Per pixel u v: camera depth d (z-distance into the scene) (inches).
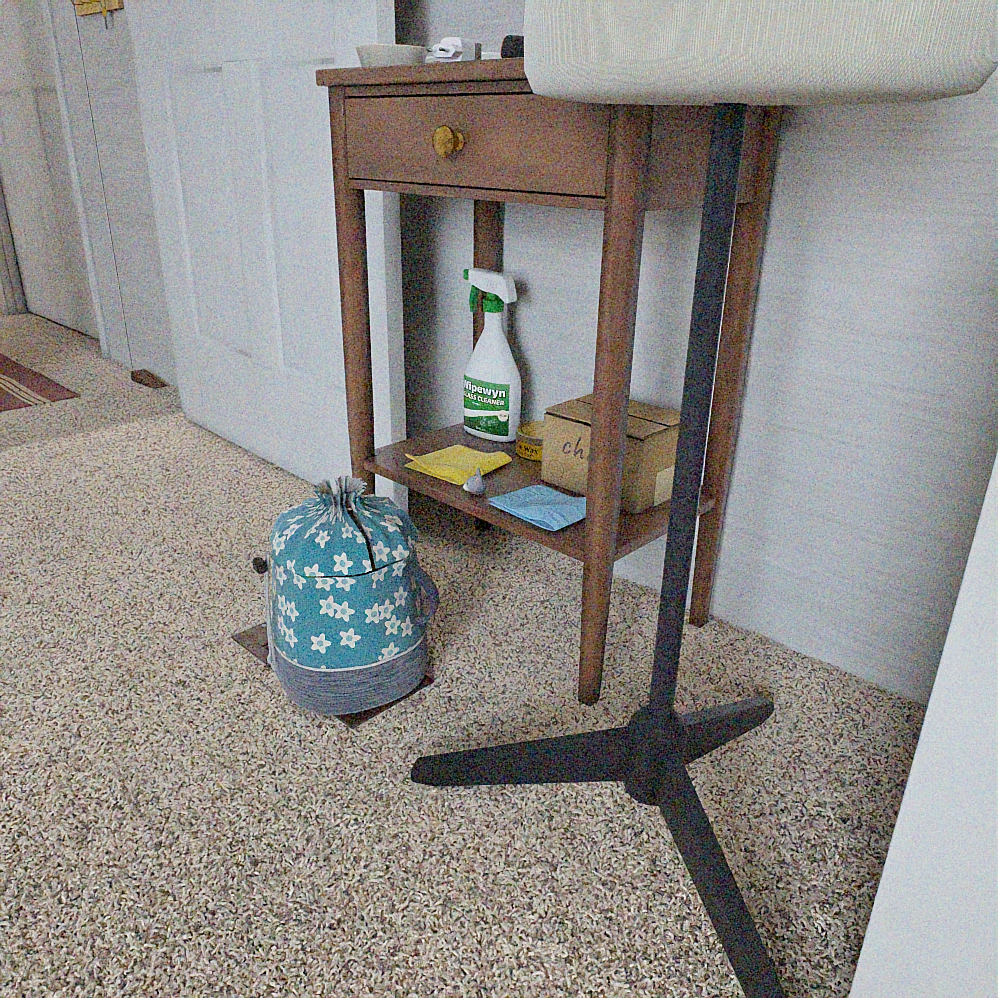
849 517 43.79
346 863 33.70
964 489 39.45
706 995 28.75
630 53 21.40
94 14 84.58
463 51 39.38
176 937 30.49
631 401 48.08
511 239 54.56
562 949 30.48
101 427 81.72
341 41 51.08
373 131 42.15
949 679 19.25
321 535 39.03
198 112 65.83
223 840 34.70
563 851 34.46
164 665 46.15
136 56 70.51
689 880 33.17
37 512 63.64
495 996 28.55
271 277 64.54
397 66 39.02
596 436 37.48
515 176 36.65
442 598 53.17
